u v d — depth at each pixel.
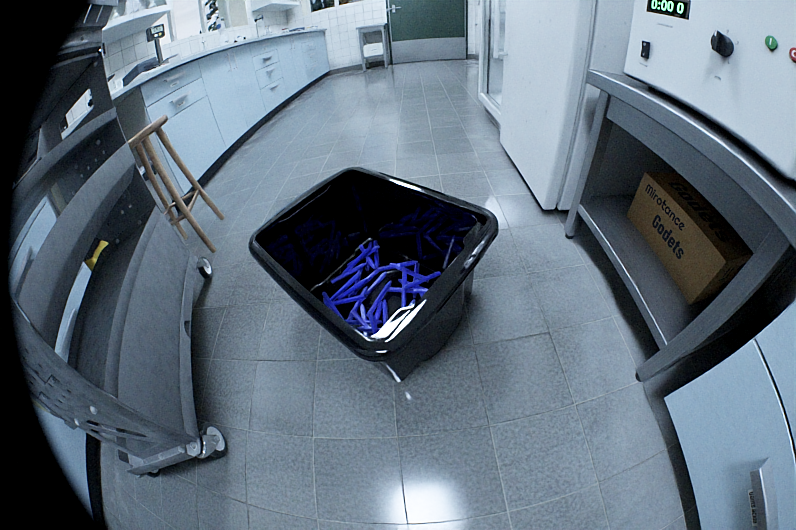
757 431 0.185
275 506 0.342
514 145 1.127
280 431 0.474
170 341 0.398
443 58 3.977
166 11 0.521
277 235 0.594
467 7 3.349
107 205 0.253
